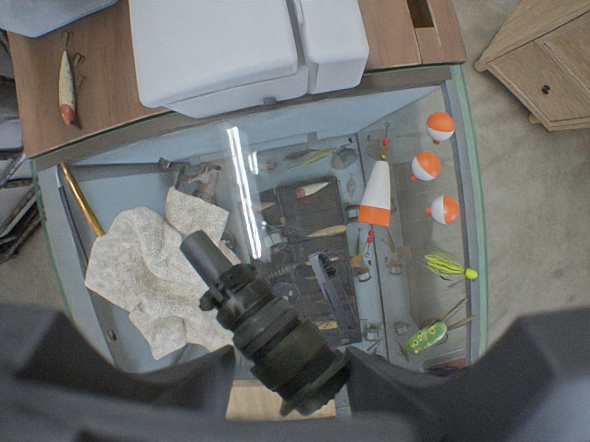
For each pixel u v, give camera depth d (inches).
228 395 4.91
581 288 52.93
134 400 2.06
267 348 4.86
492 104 48.09
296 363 4.68
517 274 52.60
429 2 13.23
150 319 15.36
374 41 13.65
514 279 52.75
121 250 15.16
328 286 14.88
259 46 8.73
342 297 15.03
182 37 8.89
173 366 3.55
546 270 52.42
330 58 9.14
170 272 13.37
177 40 8.92
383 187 13.78
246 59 8.83
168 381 2.78
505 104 48.00
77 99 14.21
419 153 13.83
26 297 55.27
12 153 28.63
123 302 15.65
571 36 26.87
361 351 4.82
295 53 8.78
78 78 14.03
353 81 12.38
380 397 3.44
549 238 51.45
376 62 13.81
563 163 49.21
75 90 14.13
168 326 14.85
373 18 13.46
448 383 2.07
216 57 8.90
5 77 25.20
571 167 49.27
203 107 12.03
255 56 8.79
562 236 51.34
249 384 15.88
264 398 15.80
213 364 4.08
